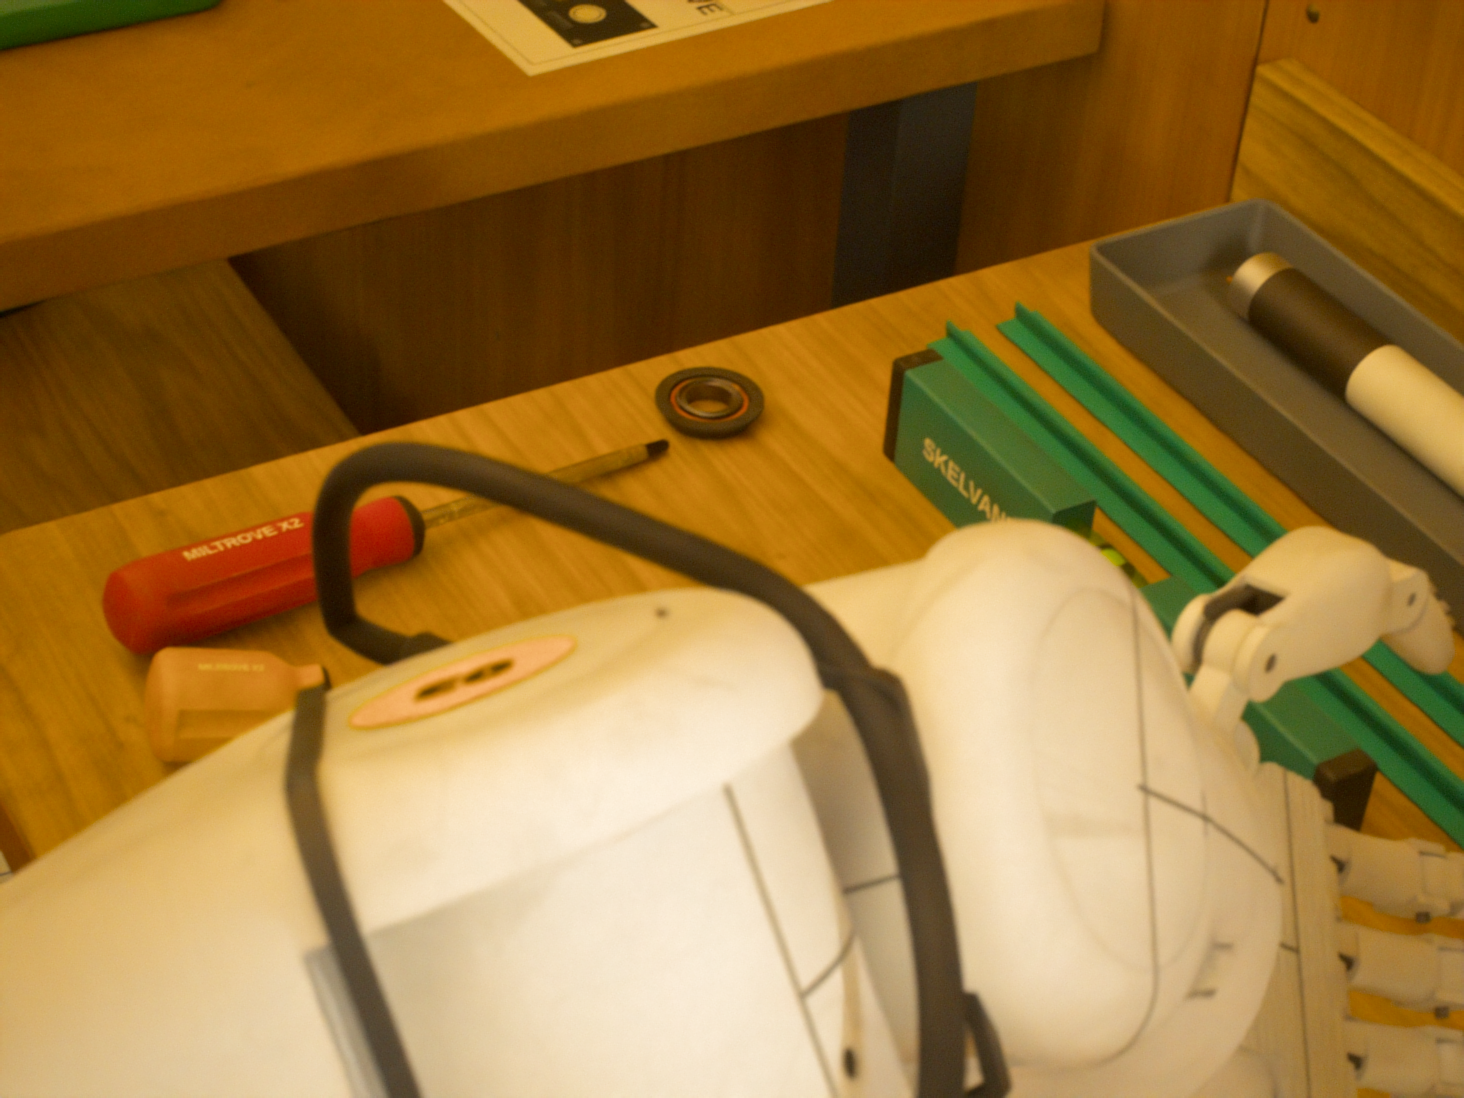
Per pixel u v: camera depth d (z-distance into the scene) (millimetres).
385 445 389
